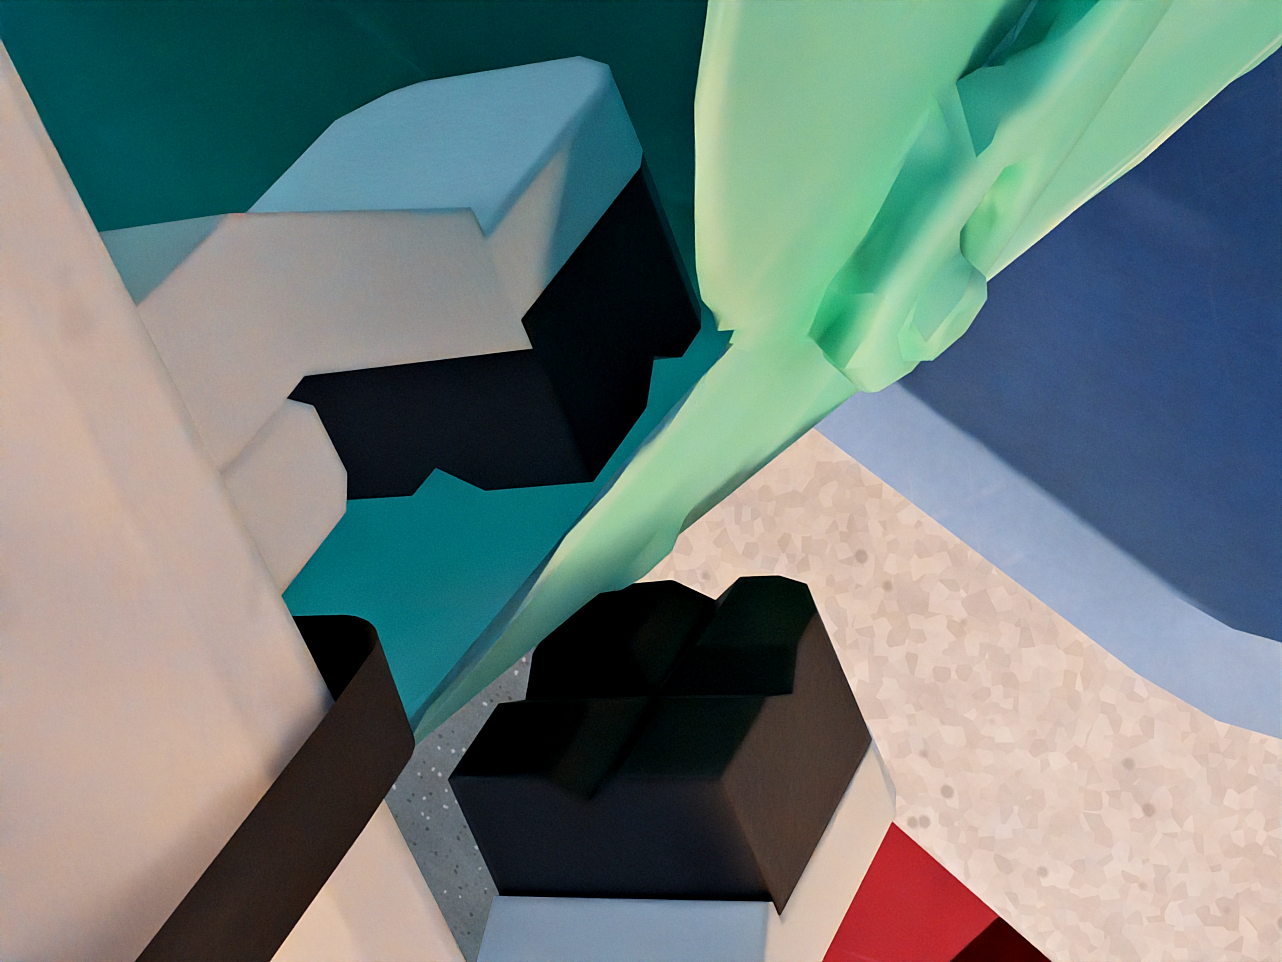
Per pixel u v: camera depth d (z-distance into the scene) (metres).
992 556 0.359
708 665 0.160
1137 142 0.194
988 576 0.458
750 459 0.159
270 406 0.118
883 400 0.362
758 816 0.153
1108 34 0.141
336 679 0.117
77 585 0.097
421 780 1.568
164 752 0.100
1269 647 0.345
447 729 1.554
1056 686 0.456
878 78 0.129
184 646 0.101
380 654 0.112
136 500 0.100
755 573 0.477
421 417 0.143
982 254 0.146
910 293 0.138
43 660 0.095
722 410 0.140
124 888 0.098
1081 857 0.460
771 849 0.154
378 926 0.110
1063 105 0.142
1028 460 0.359
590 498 0.205
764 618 0.161
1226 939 0.451
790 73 0.120
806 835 0.157
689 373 0.230
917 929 1.431
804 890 0.156
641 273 0.146
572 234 0.141
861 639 0.470
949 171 0.136
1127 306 0.405
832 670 0.161
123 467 0.099
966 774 0.466
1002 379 0.372
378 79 0.288
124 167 0.266
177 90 0.276
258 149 0.274
